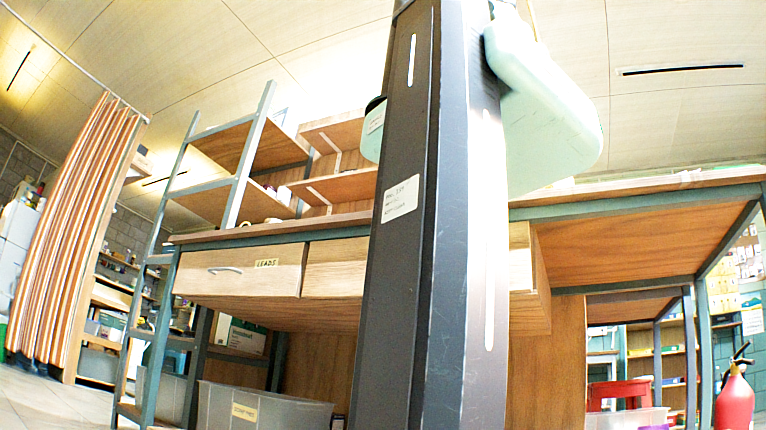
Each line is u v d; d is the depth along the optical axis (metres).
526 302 0.715
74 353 1.937
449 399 0.236
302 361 1.471
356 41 2.736
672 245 0.795
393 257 0.313
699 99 2.633
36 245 1.755
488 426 0.242
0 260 2.076
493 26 0.380
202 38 2.731
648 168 3.630
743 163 3.105
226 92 3.338
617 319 1.556
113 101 2.343
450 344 0.251
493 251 0.294
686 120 2.907
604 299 1.180
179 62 2.974
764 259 2.668
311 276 0.854
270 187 1.829
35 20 2.272
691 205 0.576
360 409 0.280
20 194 3.667
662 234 0.748
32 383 1.399
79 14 2.339
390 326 0.287
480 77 0.363
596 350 3.205
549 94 0.392
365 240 0.833
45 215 1.839
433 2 0.419
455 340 0.252
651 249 0.828
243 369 1.575
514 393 1.105
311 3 2.432
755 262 2.701
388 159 0.372
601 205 0.642
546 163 0.503
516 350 1.161
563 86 0.411
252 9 2.481
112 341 2.316
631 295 1.142
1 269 2.075
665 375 2.789
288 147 1.843
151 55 2.878
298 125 2.100
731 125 2.782
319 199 1.706
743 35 1.882
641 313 1.441
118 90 3.292
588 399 1.416
